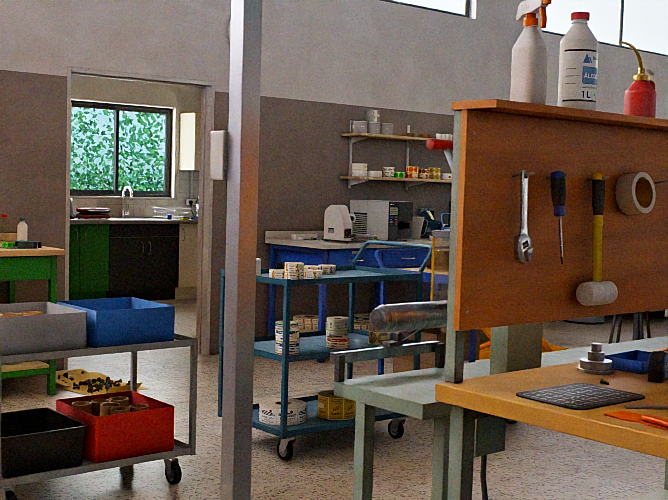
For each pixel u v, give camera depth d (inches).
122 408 172.96
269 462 186.21
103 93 432.78
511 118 87.13
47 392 239.50
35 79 260.15
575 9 411.60
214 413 224.69
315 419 198.27
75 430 159.78
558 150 91.70
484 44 371.36
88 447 164.40
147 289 430.15
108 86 434.10
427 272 224.25
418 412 95.73
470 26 365.80
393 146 344.69
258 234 309.90
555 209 89.50
